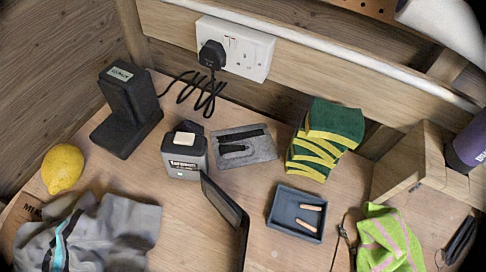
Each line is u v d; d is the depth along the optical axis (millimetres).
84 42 502
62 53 462
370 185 472
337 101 431
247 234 321
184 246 383
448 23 205
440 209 444
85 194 368
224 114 562
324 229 414
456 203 452
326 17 384
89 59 536
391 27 344
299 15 403
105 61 582
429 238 406
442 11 202
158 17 480
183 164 393
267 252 386
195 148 367
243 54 410
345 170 491
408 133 400
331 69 390
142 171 460
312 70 408
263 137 524
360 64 340
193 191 443
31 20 371
